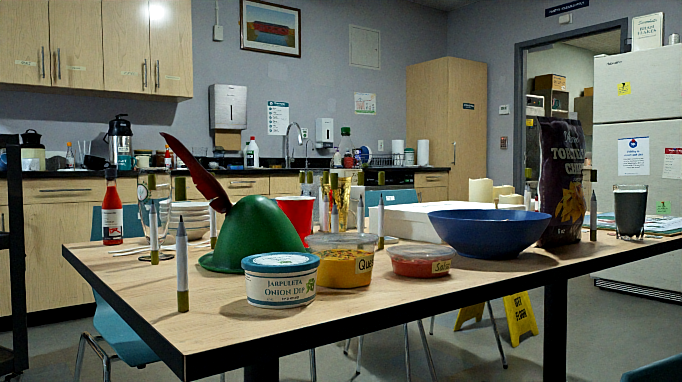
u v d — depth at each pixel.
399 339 2.608
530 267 0.894
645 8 3.958
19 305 1.876
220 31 3.971
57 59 3.041
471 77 4.985
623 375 0.291
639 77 3.298
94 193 2.957
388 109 5.132
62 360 2.356
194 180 0.867
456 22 5.511
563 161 1.105
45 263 2.818
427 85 5.016
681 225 1.412
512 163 4.997
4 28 2.875
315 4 4.547
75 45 3.097
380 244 1.099
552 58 6.937
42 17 2.986
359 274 0.749
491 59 5.155
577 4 4.398
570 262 0.937
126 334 1.389
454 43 5.545
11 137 1.841
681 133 3.113
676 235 1.274
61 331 2.775
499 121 5.104
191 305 0.664
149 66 3.368
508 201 1.499
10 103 3.183
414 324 2.852
